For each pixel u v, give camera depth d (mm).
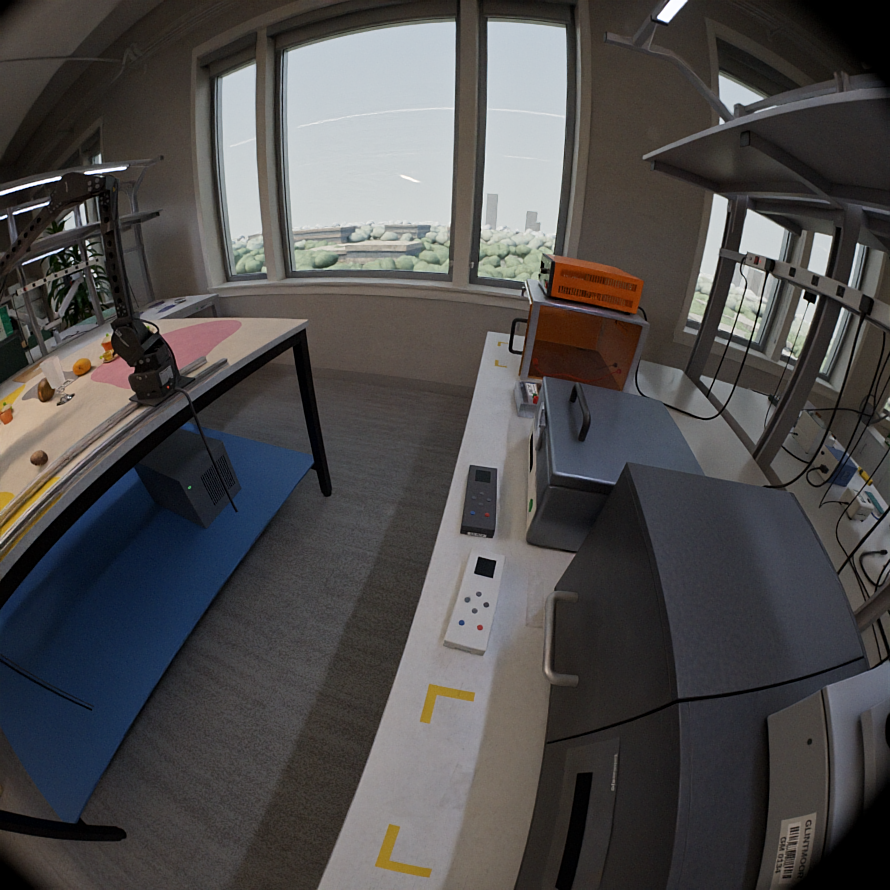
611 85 1017
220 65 1346
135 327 575
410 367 2509
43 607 722
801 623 117
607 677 201
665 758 95
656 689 136
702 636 140
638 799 91
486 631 366
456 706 308
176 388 692
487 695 317
